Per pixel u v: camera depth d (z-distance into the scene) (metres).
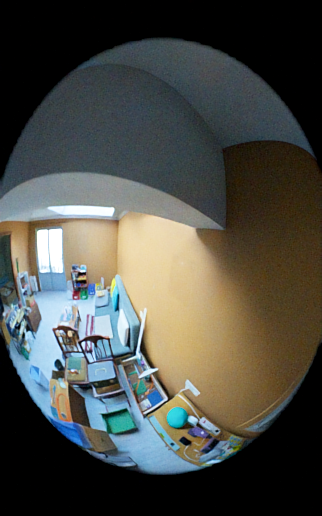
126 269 2.086
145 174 0.134
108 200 0.203
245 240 0.301
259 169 0.184
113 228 3.284
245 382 0.163
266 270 0.217
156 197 0.189
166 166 0.154
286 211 0.117
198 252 0.528
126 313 1.412
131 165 0.117
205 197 0.244
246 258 0.299
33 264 1.170
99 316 1.584
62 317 1.071
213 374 0.349
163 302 0.835
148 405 0.523
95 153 0.079
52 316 1.159
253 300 0.257
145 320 1.224
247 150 0.202
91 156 0.077
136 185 0.139
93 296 2.778
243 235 0.307
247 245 0.293
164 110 0.114
